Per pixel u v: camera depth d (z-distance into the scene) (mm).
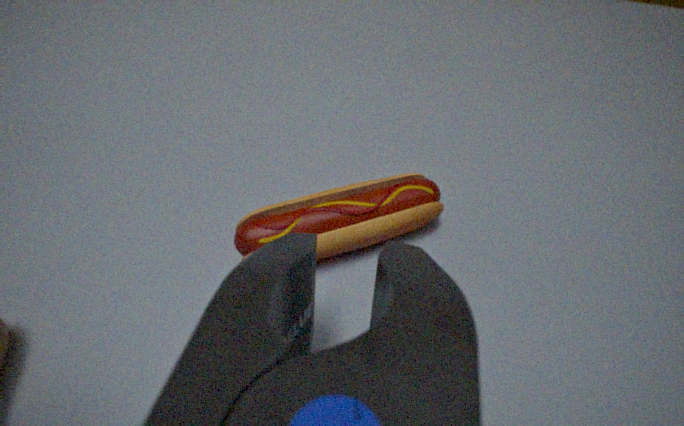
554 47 420
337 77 367
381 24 433
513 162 307
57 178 275
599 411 198
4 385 192
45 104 323
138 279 231
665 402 202
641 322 229
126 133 307
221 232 254
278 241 142
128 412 188
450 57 398
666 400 203
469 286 238
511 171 301
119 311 218
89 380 196
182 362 78
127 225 254
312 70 372
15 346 204
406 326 92
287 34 410
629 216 278
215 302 96
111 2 435
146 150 296
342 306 226
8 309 216
